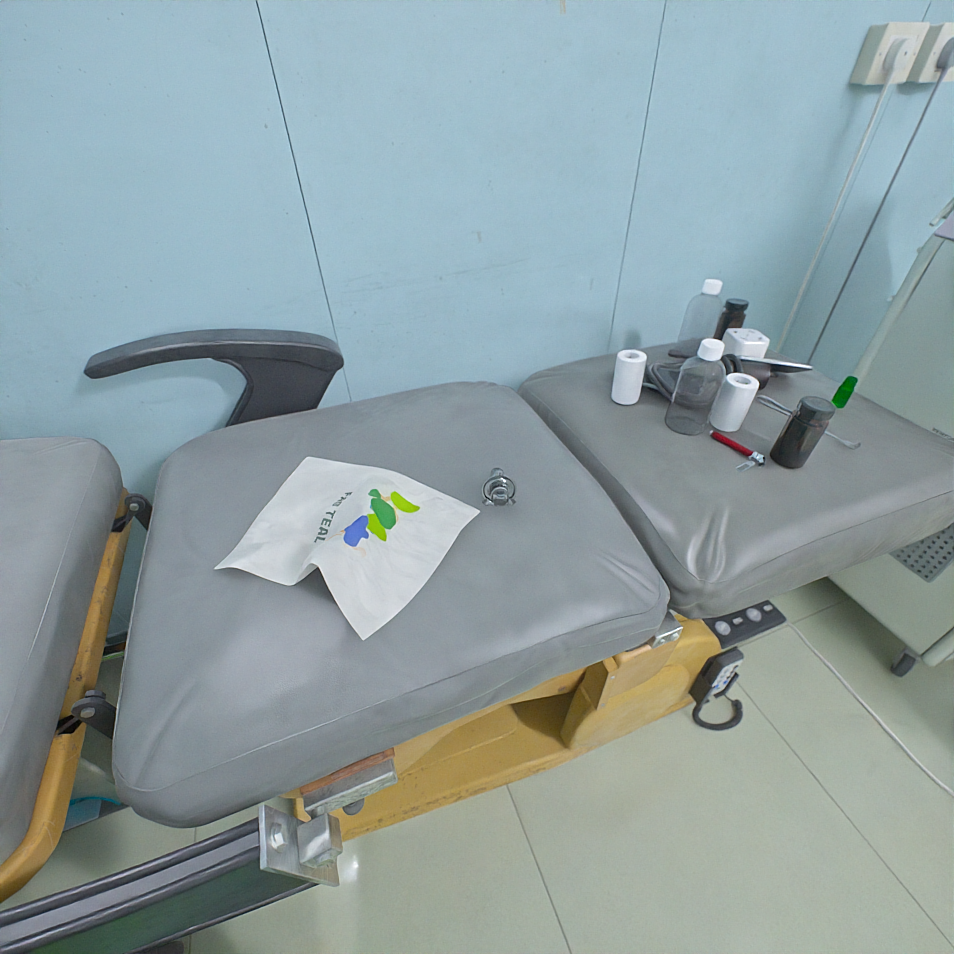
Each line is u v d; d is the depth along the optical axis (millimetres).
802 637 1219
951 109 1068
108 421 813
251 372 761
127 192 645
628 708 867
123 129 607
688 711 1090
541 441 699
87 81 571
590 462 713
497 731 1008
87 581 568
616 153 854
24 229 629
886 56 890
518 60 716
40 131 582
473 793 952
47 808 424
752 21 803
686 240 1021
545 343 1049
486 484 571
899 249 1289
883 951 794
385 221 783
